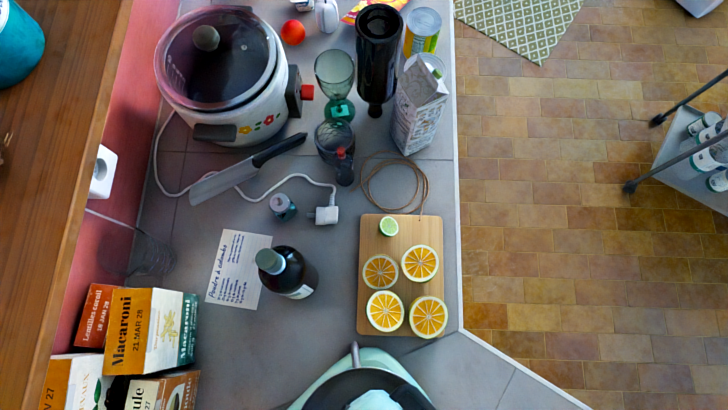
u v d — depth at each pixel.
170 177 0.909
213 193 0.845
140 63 0.872
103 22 0.447
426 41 0.915
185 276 0.849
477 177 1.909
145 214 0.885
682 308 1.750
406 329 0.808
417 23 0.907
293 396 0.786
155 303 0.661
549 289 1.768
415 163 0.918
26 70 0.422
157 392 0.636
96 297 0.698
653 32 2.141
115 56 0.447
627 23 2.156
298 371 0.799
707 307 1.750
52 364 0.557
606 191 1.894
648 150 1.953
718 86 2.053
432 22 0.908
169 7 0.986
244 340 0.814
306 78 0.981
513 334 1.715
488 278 1.779
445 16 1.034
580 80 2.058
